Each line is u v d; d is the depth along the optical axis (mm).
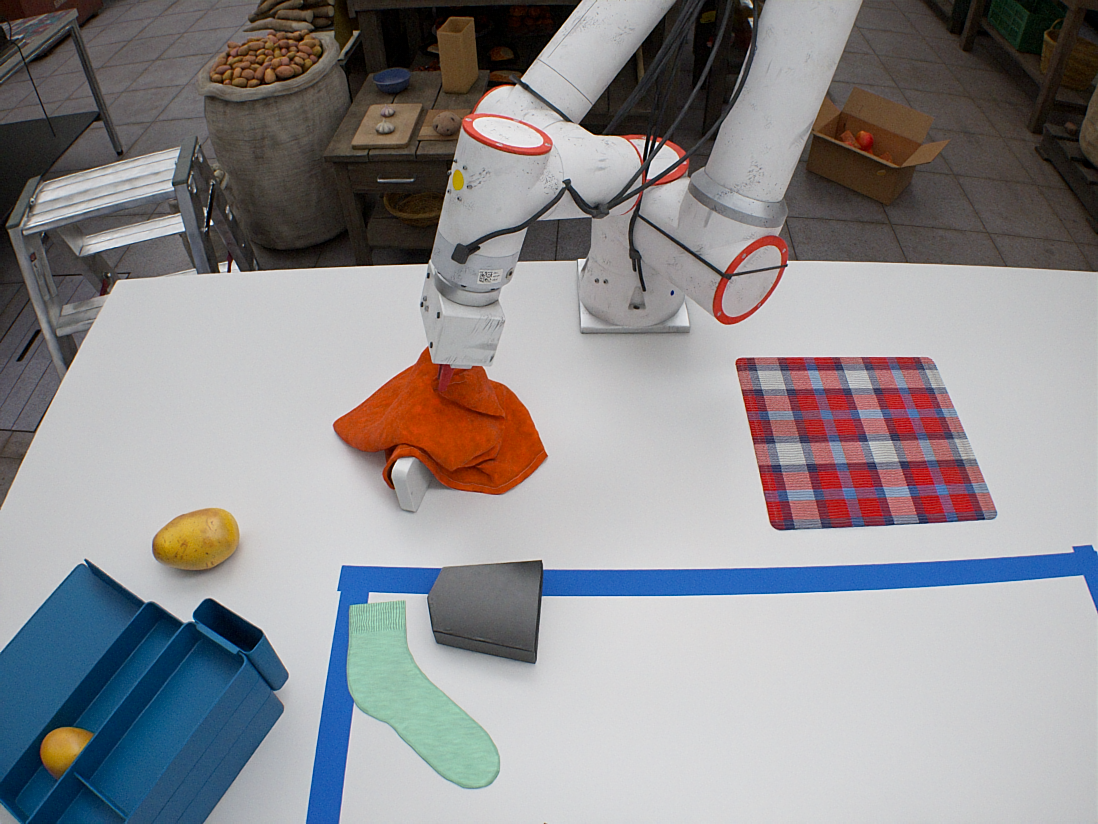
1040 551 766
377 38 2356
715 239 791
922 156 2496
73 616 736
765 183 756
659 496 838
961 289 1066
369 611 750
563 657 717
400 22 3472
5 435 1997
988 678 675
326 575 781
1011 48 3297
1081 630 698
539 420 915
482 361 726
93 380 983
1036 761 613
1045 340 991
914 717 656
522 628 703
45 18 2530
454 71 2132
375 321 1041
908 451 865
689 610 746
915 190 2706
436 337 700
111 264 2525
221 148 2199
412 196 2427
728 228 779
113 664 648
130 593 716
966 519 798
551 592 764
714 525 811
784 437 885
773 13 670
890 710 663
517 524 819
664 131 2561
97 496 851
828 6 639
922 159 2468
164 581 775
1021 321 1018
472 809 622
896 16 4007
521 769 645
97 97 2854
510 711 682
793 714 669
